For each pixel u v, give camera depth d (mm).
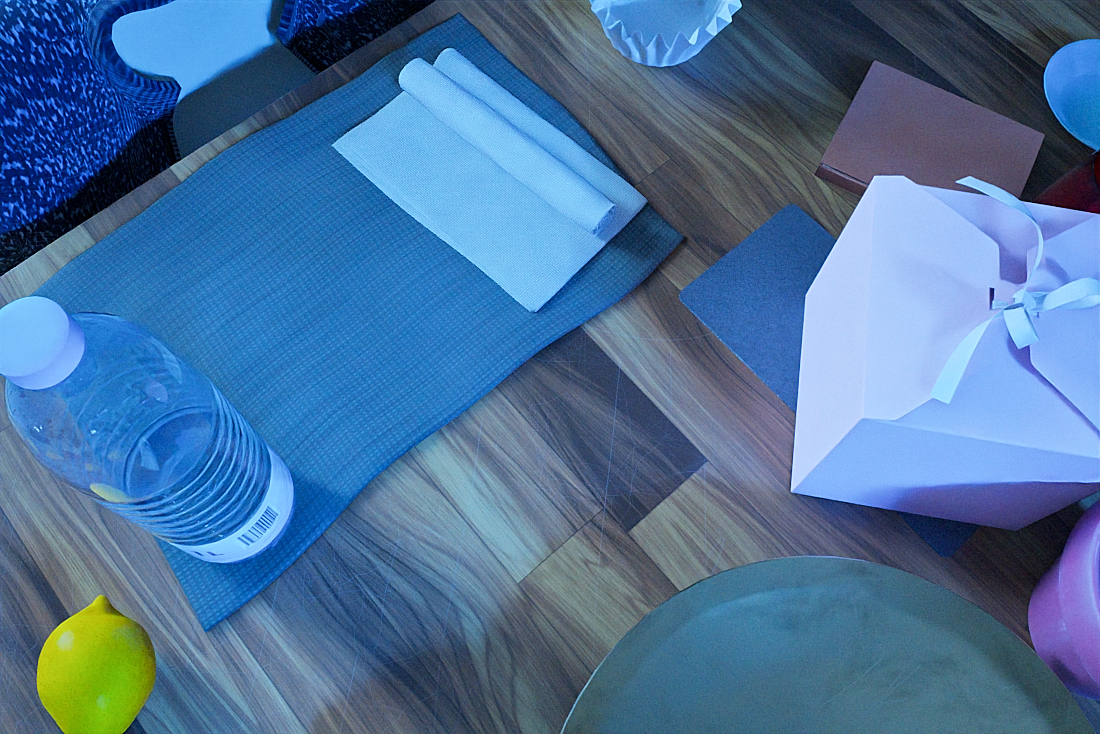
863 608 563
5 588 583
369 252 685
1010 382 489
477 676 572
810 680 563
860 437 507
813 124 744
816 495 618
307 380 642
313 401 636
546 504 615
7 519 601
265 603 585
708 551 606
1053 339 491
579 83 754
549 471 624
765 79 761
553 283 674
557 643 581
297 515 604
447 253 686
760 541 610
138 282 669
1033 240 526
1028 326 453
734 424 641
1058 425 482
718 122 743
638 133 736
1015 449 485
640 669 542
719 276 684
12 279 670
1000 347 486
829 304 599
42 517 602
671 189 716
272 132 722
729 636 558
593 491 620
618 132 736
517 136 695
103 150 752
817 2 795
